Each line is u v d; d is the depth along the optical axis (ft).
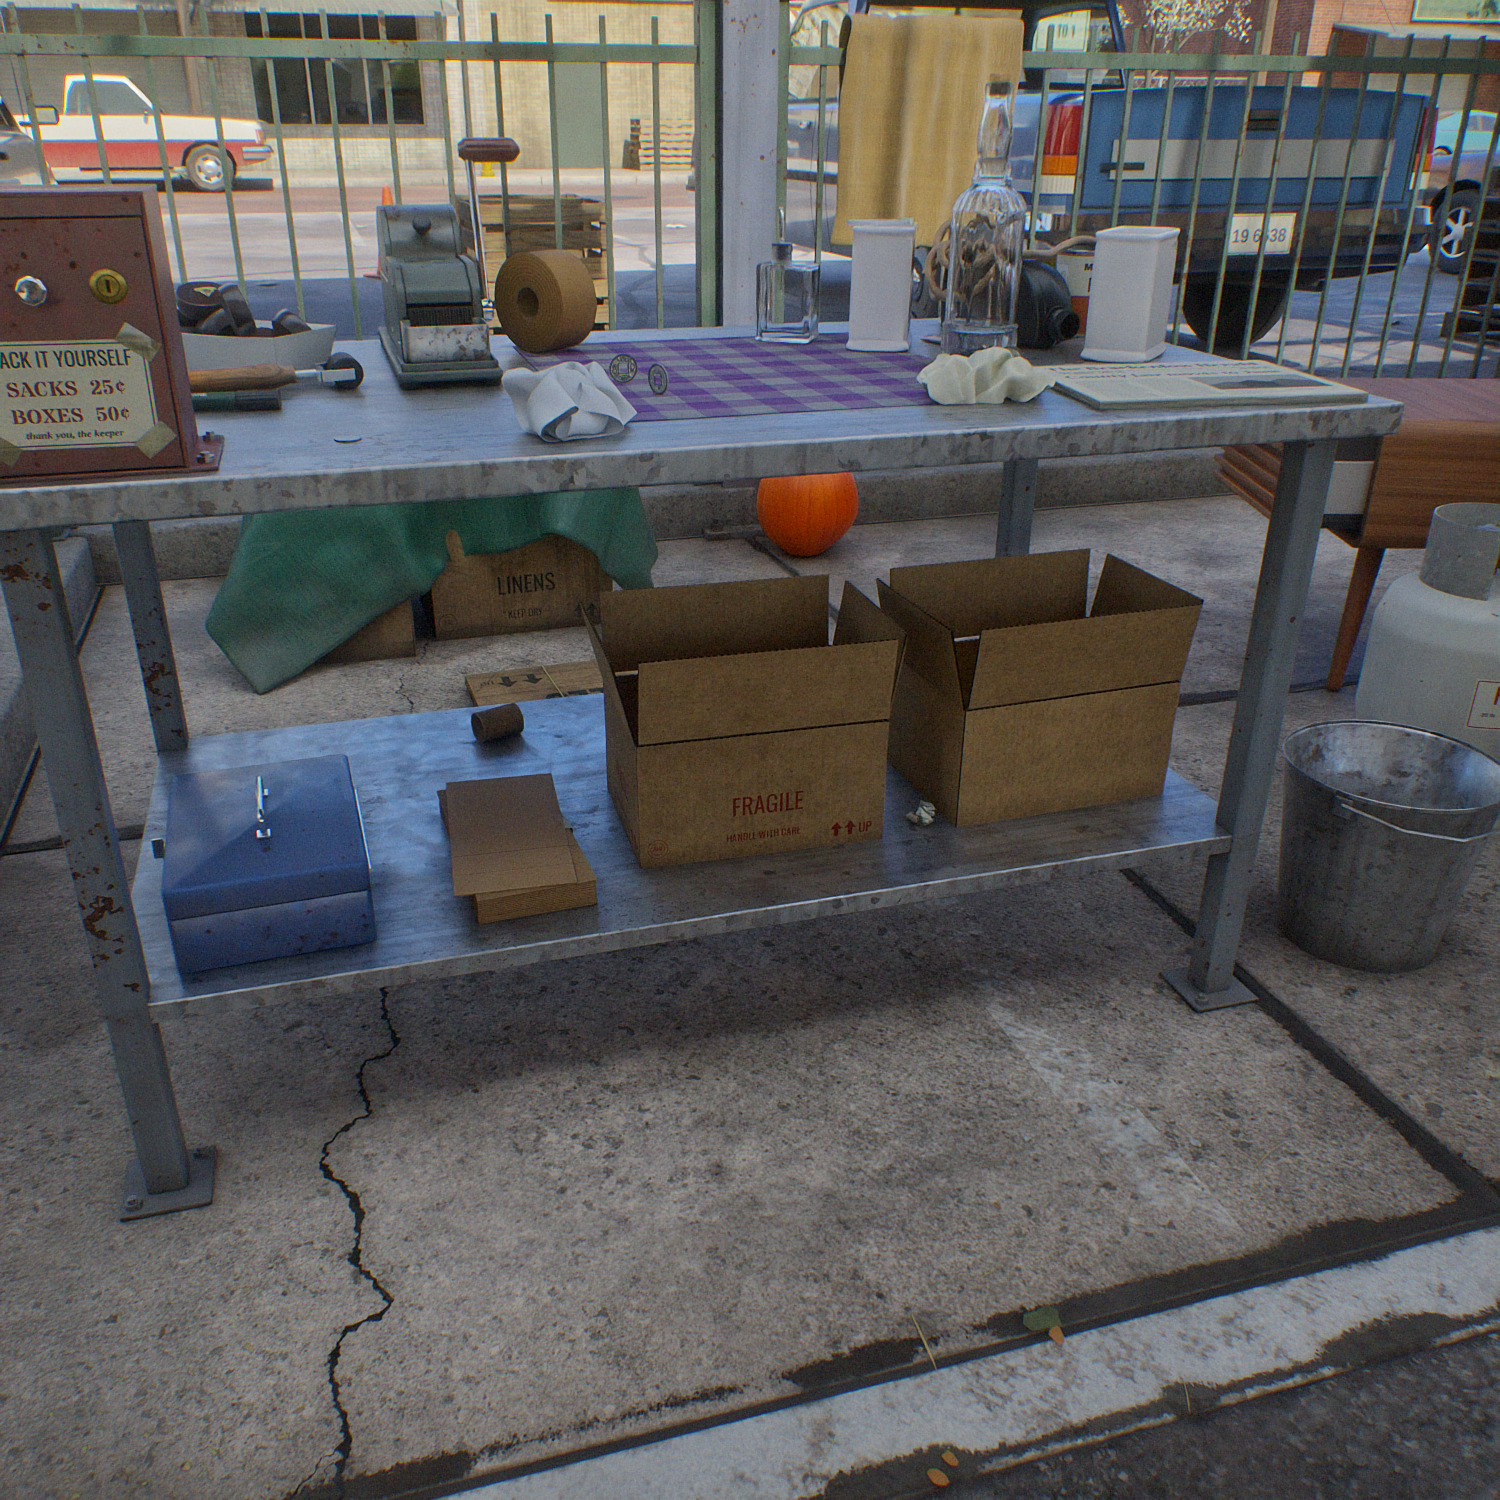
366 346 5.709
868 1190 4.707
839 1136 4.958
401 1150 4.886
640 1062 5.346
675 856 5.166
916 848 5.302
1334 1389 3.966
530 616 9.813
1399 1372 4.021
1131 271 5.183
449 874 5.112
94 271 3.390
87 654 9.426
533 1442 3.806
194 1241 4.487
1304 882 5.938
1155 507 13.086
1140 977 5.885
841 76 11.232
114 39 9.598
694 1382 3.989
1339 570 11.250
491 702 8.364
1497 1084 5.229
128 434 3.567
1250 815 5.373
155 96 9.826
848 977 5.881
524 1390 3.962
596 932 4.748
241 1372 4.018
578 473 3.890
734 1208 4.628
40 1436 3.821
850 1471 3.726
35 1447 3.789
